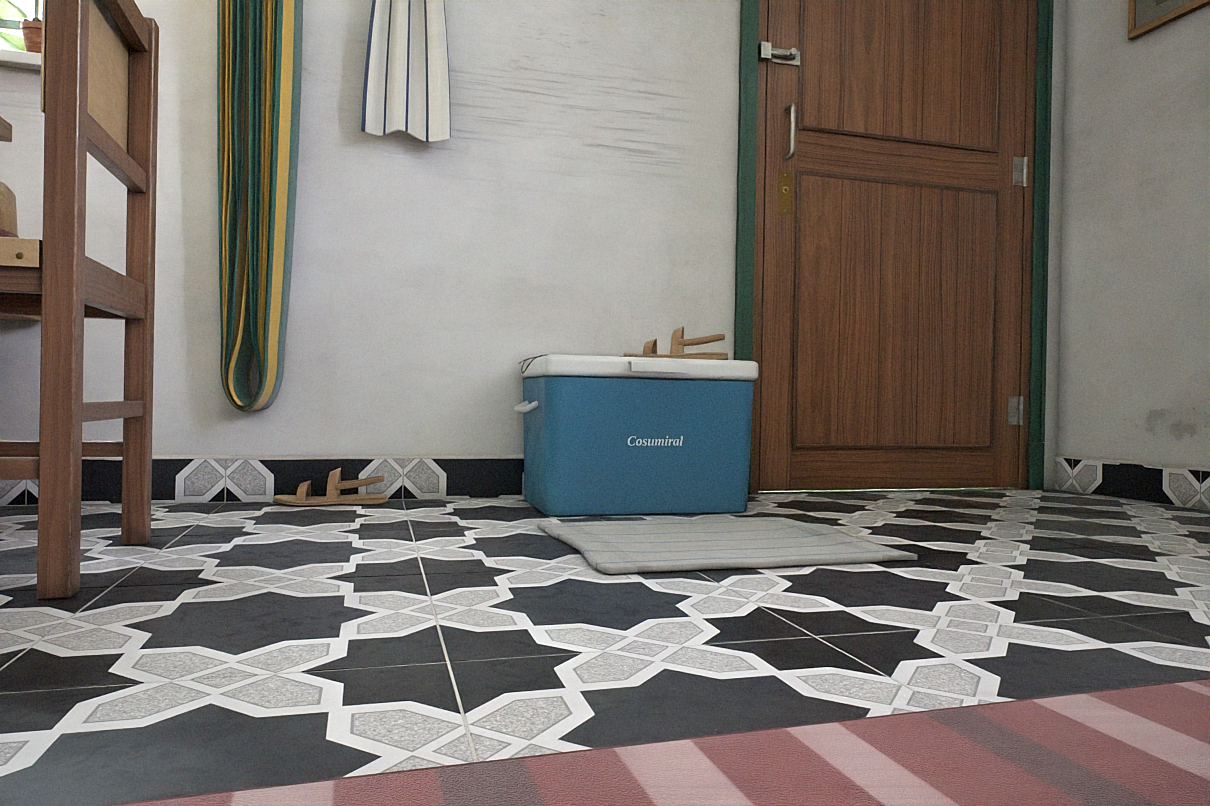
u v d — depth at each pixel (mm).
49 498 1024
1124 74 2404
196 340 1930
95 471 1868
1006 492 2492
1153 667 837
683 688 751
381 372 2045
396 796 527
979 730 652
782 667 816
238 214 1864
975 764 590
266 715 671
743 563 1284
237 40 1861
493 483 2116
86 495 1863
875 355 2424
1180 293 2225
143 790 541
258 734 633
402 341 2059
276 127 1851
